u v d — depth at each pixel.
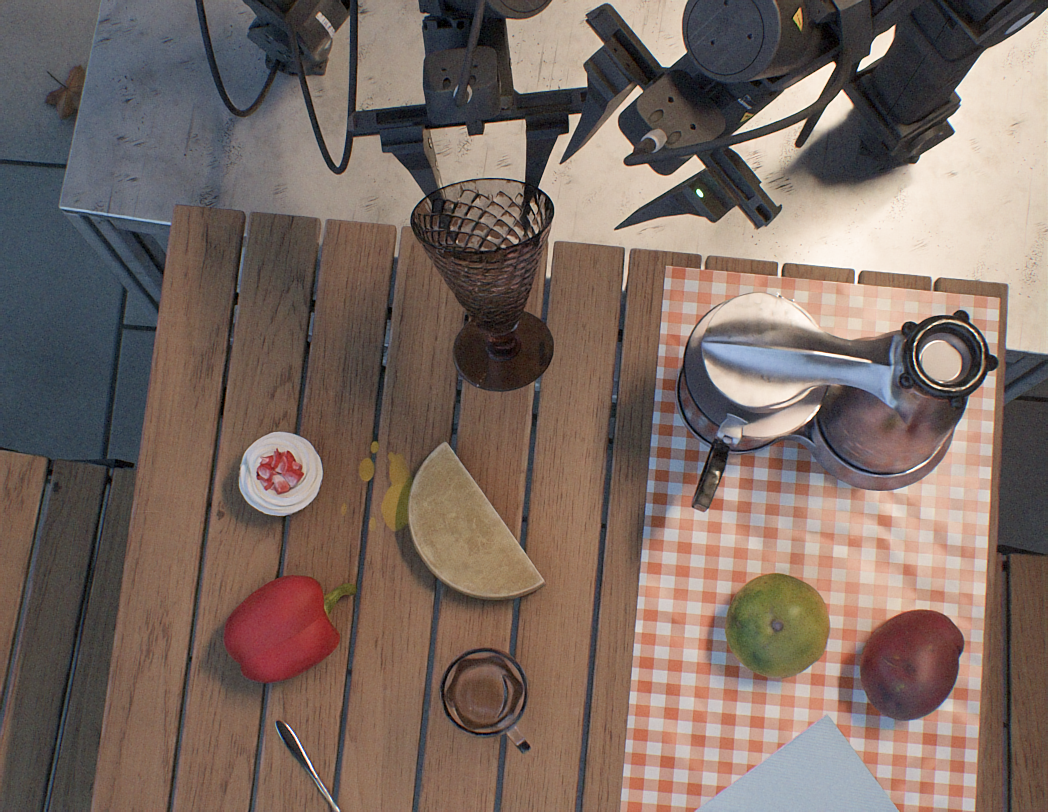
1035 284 1.584
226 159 1.602
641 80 1.110
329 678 1.423
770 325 1.299
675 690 1.421
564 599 1.435
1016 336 1.576
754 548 1.442
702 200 1.111
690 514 1.447
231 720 1.417
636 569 1.440
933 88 1.378
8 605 1.706
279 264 1.485
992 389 1.467
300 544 1.443
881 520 1.447
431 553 1.412
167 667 1.424
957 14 1.242
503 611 1.433
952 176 1.602
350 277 1.483
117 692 1.421
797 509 1.448
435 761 1.412
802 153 1.605
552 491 1.451
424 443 1.458
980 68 1.621
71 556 1.714
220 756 1.412
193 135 1.606
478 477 1.453
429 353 1.472
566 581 1.438
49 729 1.685
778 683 1.423
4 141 2.270
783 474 1.453
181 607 1.433
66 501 1.724
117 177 1.599
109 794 1.406
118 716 1.417
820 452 1.446
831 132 1.609
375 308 1.478
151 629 1.430
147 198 1.595
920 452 1.365
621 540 1.444
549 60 1.620
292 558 1.441
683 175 1.601
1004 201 1.598
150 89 1.614
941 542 1.444
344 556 1.441
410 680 1.423
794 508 1.448
